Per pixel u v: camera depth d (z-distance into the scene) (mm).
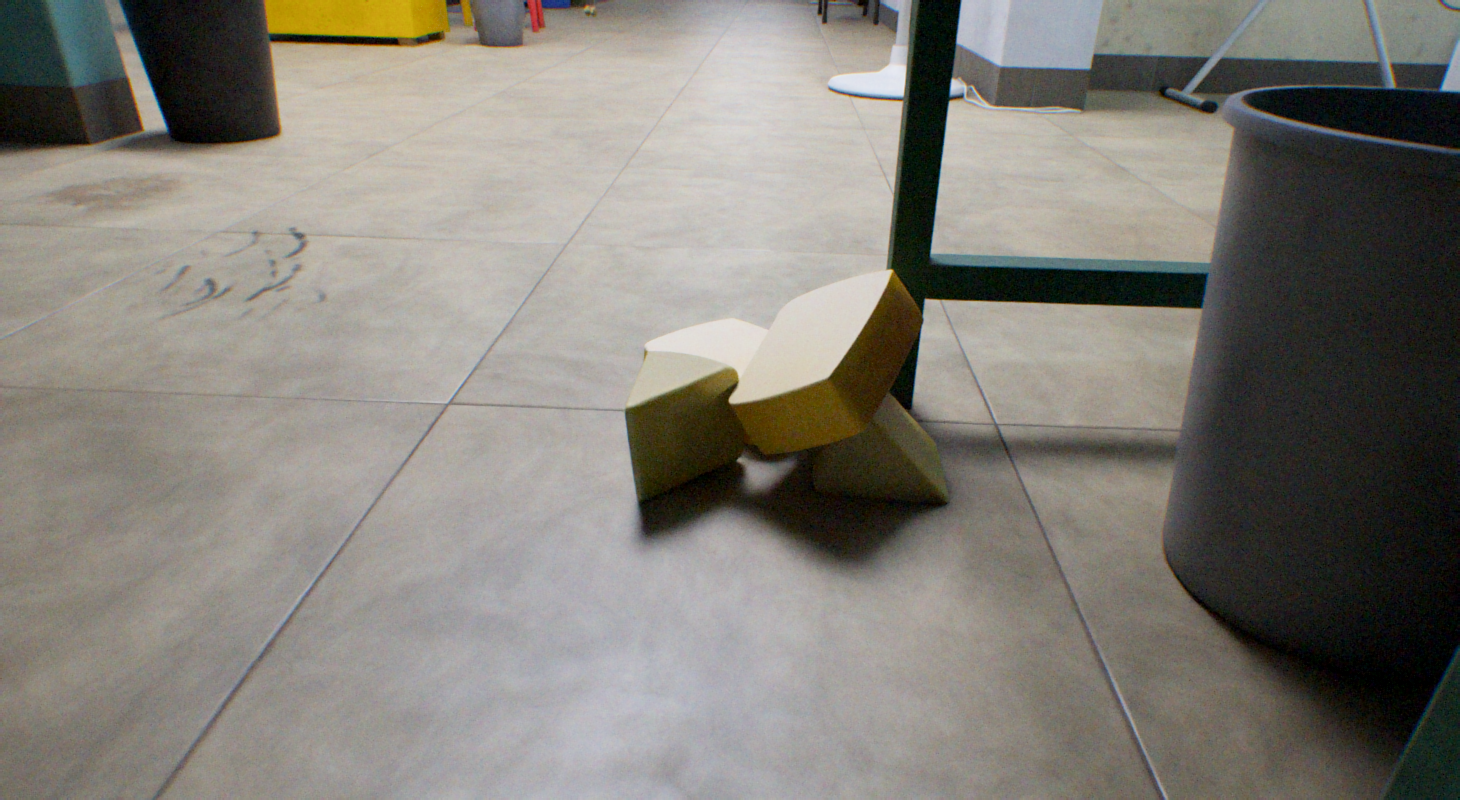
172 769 411
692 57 3158
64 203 1252
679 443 618
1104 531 602
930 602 531
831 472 623
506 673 470
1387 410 411
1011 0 2165
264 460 655
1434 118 533
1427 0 2512
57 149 1565
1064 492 644
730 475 654
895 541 586
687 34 4002
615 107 2133
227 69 1595
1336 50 2579
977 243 1198
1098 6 2165
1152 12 2546
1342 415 425
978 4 2516
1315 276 415
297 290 973
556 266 1067
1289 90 523
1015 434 721
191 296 948
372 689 458
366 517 595
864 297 623
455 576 541
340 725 436
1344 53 2582
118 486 619
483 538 576
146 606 509
